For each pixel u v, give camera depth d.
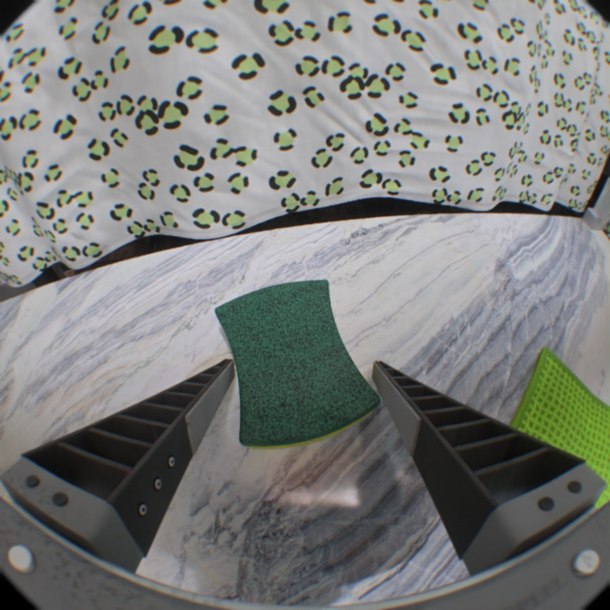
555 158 0.222
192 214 0.215
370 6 0.113
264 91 0.158
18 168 0.115
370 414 0.151
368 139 0.216
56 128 0.120
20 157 0.110
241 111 0.162
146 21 0.080
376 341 0.179
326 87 0.167
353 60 0.152
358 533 0.111
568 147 0.201
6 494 0.076
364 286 0.204
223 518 0.115
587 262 0.230
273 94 0.162
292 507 0.121
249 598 0.085
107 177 0.181
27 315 0.190
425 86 0.171
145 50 0.098
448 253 0.226
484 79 0.149
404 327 0.184
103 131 0.147
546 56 0.118
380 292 0.201
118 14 0.068
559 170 0.232
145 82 0.119
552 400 0.139
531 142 0.215
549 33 0.091
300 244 0.230
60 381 0.154
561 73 0.128
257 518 0.117
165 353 0.173
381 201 0.477
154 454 0.060
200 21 0.095
